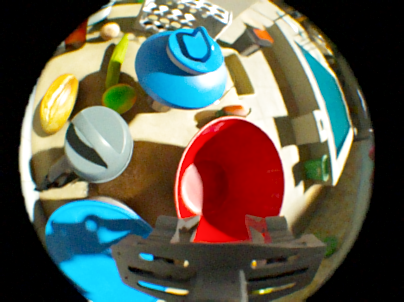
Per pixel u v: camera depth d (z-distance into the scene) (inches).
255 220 5.65
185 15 13.76
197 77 9.36
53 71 9.57
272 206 14.64
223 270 3.08
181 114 16.47
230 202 17.50
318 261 2.66
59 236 5.12
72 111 11.28
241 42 63.45
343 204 87.36
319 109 82.88
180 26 16.62
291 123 90.41
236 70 64.30
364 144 178.97
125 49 12.92
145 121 14.66
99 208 6.59
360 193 80.92
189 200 15.74
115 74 12.28
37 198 8.23
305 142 85.06
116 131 6.09
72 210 5.86
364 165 116.61
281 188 14.52
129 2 13.81
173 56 8.03
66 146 4.99
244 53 68.70
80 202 6.10
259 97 77.22
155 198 14.42
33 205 6.88
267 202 15.24
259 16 105.85
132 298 6.31
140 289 3.43
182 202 14.95
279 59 95.95
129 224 7.19
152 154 14.72
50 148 9.99
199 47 8.78
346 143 131.96
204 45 8.99
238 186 17.83
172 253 3.27
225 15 13.15
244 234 13.90
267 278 3.48
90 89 12.19
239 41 63.92
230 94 19.97
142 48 8.66
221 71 10.58
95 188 11.98
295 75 90.55
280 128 83.07
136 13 14.53
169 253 3.28
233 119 12.09
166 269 3.29
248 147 15.74
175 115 16.14
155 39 8.56
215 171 17.44
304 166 93.01
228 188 18.00
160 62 8.47
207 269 3.14
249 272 2.98
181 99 9.66
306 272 2.71
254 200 16.32
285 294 2.76
